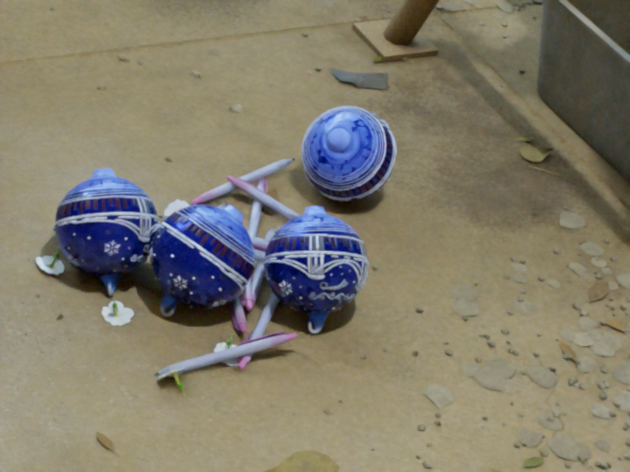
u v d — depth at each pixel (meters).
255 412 1.594
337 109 1.861
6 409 1.536
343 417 1.611
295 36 2.151
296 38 2.147
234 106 1.988
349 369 1.667
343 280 1.666
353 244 1.678
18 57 1.997
